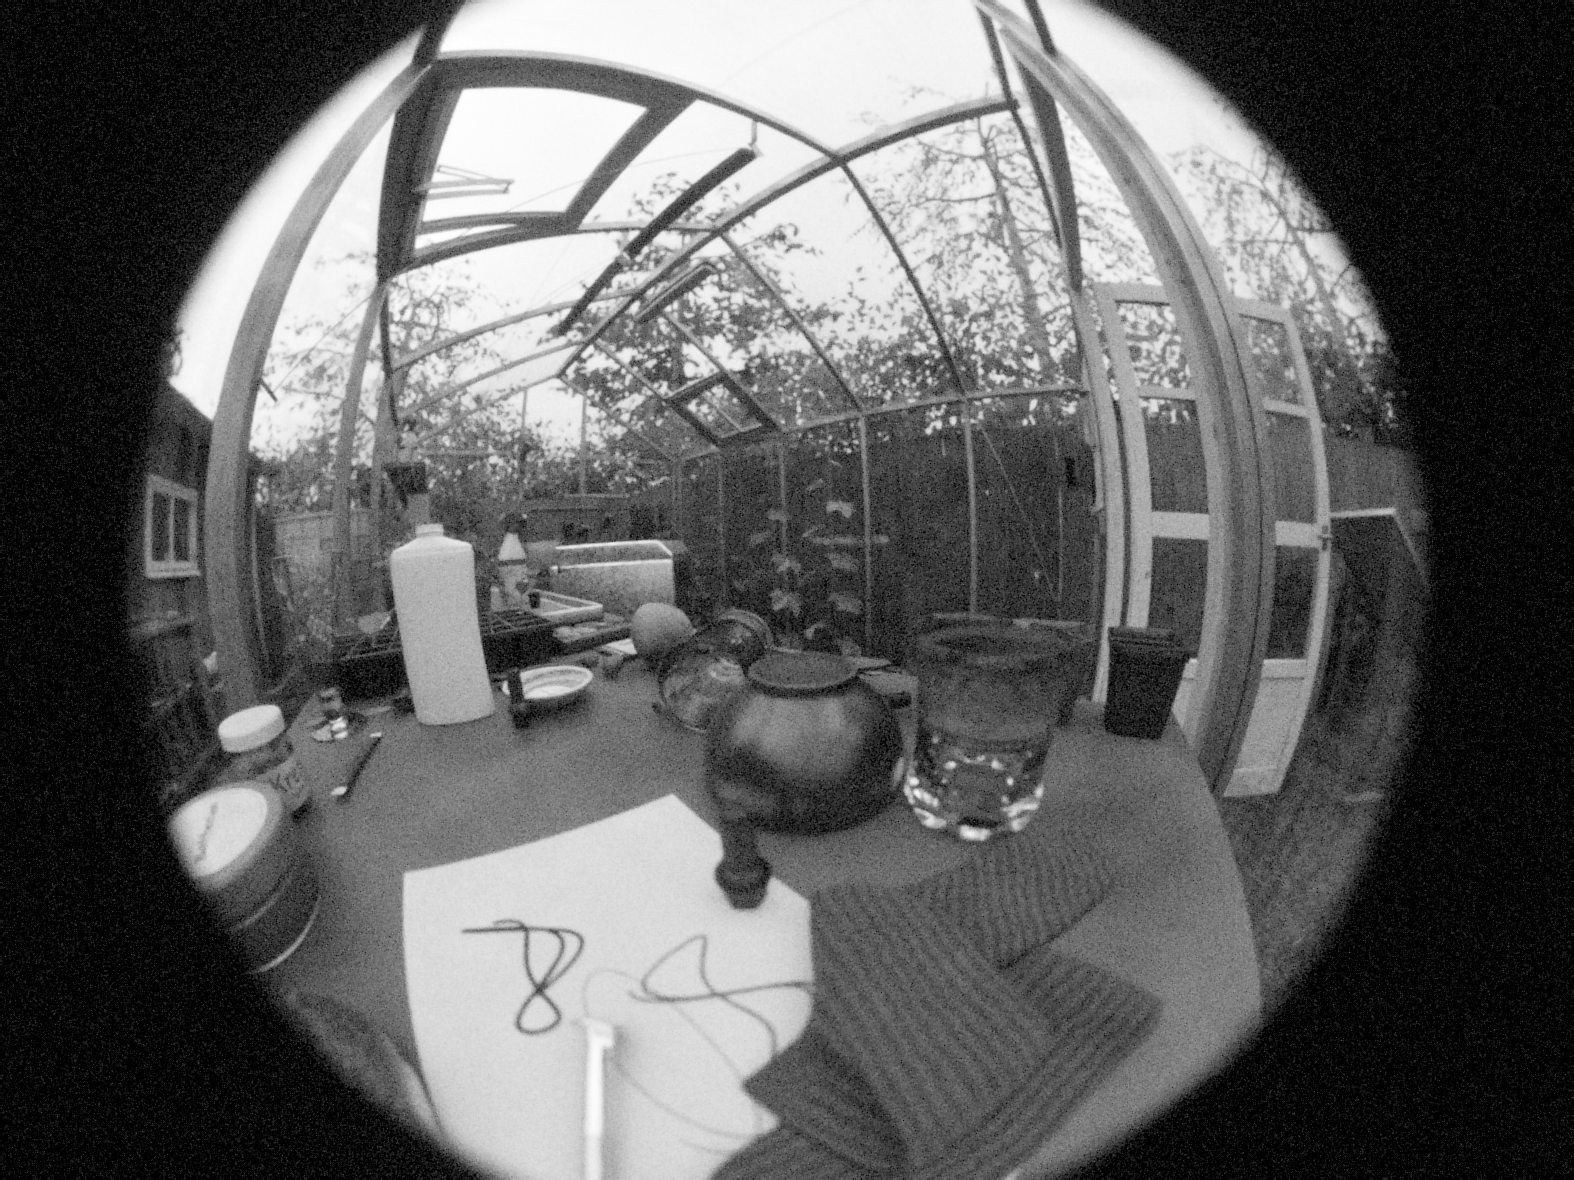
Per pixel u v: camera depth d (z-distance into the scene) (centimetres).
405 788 16.0
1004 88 35.5
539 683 36.1
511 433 478.0
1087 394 105.8
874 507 250.7
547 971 7.9
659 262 662.0
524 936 9.2
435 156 24.4
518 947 8.5
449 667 26.1
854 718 19.3
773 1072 5.1
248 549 126.1
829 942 9.3
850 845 16.4
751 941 10.8
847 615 273.2
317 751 15.3
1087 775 17.8
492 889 11.1
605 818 18.1
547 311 134.1
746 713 20.2
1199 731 22.6
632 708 33.8
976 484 205.1
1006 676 13.7
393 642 32.8
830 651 283.4
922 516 230.0
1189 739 23.8
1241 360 14.0
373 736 20.1
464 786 18.3
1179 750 16.4
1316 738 48.5
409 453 106.7
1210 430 20.5
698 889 13.6
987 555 206.1
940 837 16.0
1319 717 58.3
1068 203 50.6
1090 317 85.9
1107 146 14.7
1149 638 23.0
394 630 41.6
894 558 245.6
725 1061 5.6
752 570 327.9
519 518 96.5
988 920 9.8
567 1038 5.4
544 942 9.2
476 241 57.8
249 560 128.3
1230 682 18.9
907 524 237.2
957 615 35.0
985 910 10.3
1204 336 17.6
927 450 221.5
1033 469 181.8
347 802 12.2
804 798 17.1
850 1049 5.1
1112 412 89.6
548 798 19.1
